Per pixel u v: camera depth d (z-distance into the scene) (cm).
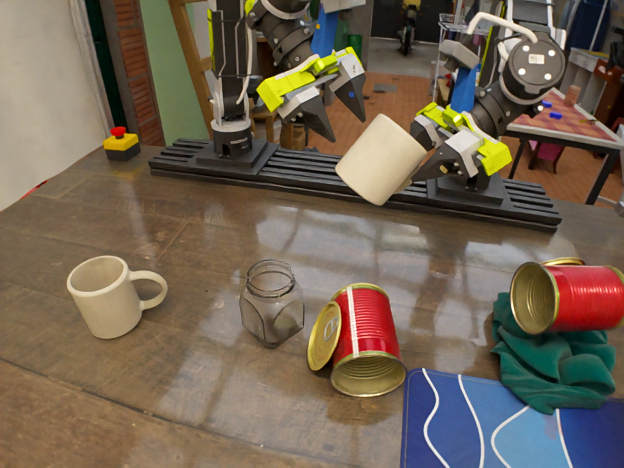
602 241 71.5
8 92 70.6
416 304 55.9
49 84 80.4
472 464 36.5
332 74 47.2
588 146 143.6
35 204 76.1
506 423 40.2
